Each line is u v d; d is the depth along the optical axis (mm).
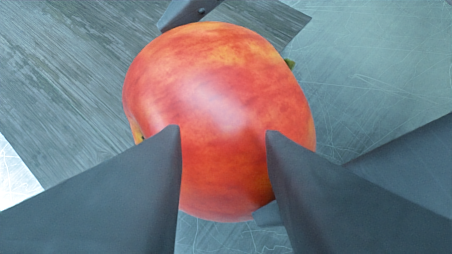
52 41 458
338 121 372
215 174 121
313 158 90
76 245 58
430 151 94
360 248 58
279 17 454
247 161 120
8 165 369
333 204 70
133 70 146
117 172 83
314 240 65
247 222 324
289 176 84
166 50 140
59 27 472
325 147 358
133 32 457
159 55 140
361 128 367
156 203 72
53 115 395
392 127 366
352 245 59
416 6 452
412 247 58
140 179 79
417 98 382
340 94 389
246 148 120
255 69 130
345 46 424
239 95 124
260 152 120
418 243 59
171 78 131
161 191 77
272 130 111
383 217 66
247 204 124
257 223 117
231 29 144
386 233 62
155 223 67
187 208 132
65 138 379
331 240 61
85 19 477
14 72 434
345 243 60
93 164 360
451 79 393
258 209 119
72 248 58
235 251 312
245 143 120
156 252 63
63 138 379
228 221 132
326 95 389
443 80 393
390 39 426
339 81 398
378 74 401
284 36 436
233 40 137
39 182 355
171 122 125
